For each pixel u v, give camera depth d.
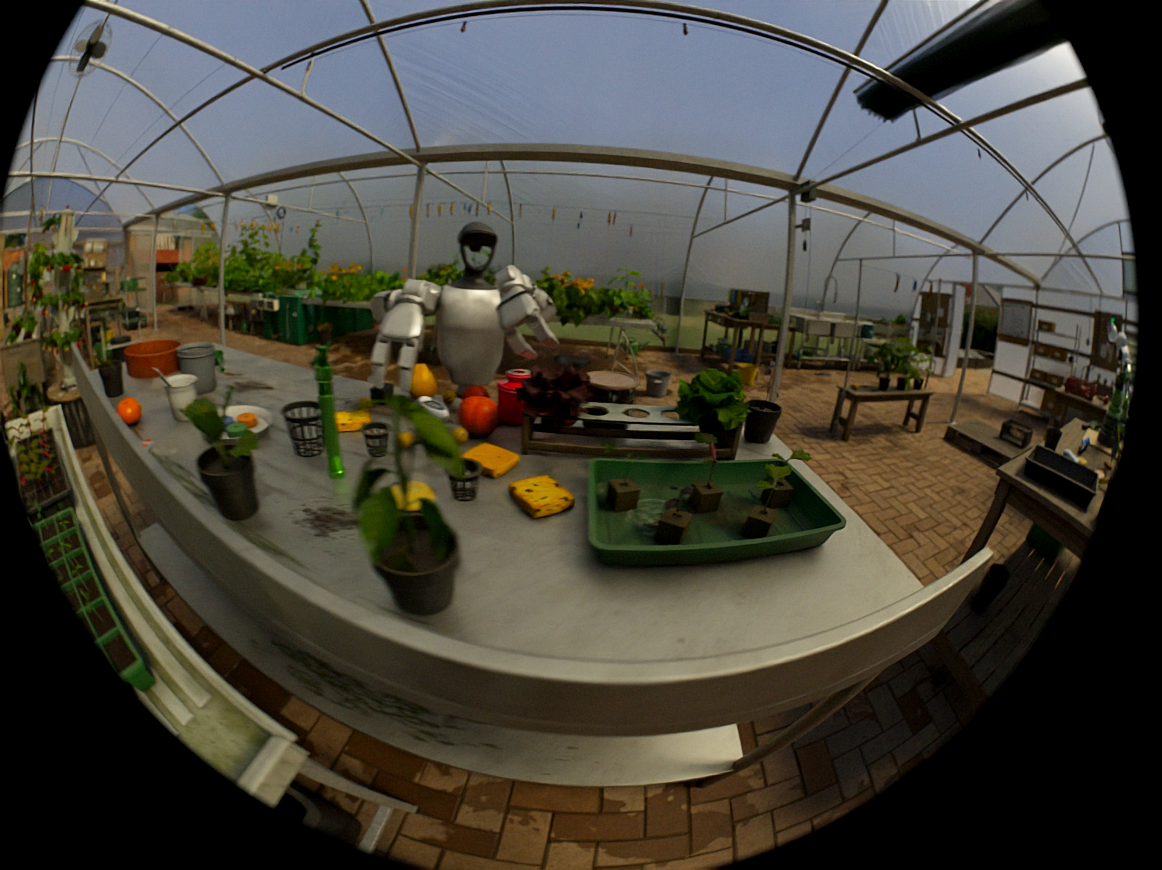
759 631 0.223
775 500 0.440
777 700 0.127
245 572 0.158
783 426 2.823
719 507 0.461
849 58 0.714
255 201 3.343
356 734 0.319
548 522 0.432
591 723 0.140
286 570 0.164
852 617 0.196
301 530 0.309
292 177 2.719
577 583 0.320
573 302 3.911
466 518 0.420
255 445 0.292
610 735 0.142
